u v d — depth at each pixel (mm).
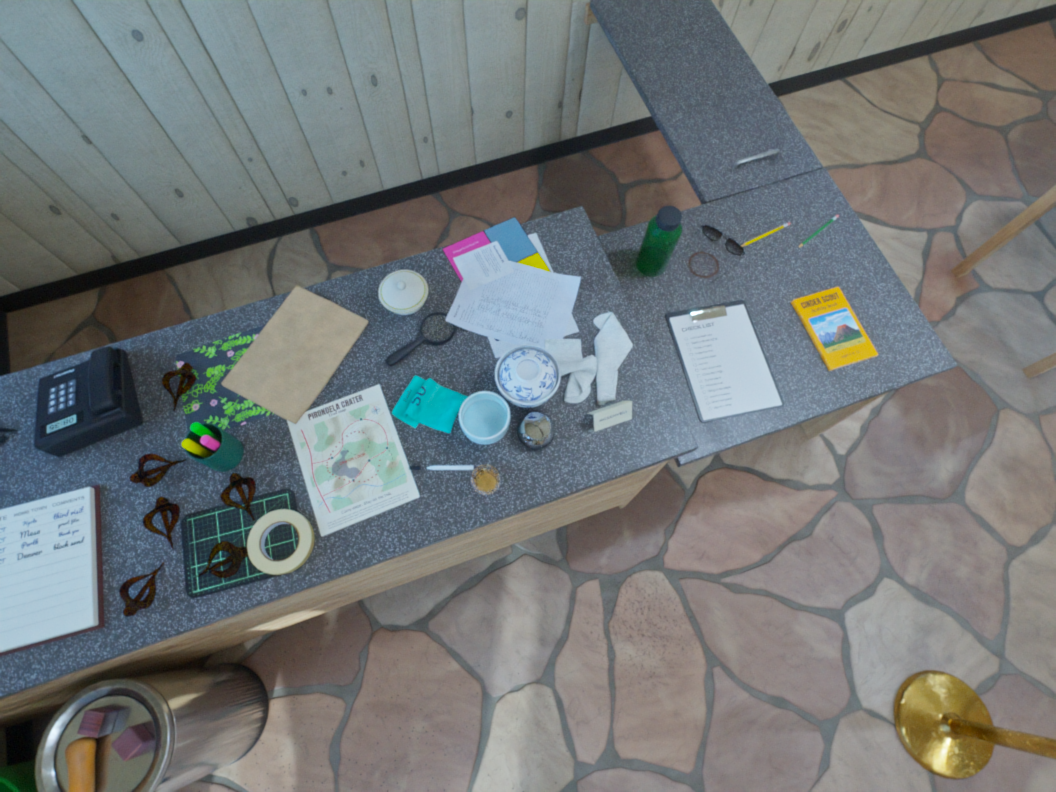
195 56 1807
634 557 2131
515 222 1532
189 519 1256
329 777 1885
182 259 2532
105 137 1939
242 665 1988
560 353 1398
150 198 2208
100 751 1394
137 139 1983
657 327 1607
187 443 1180
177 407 1348
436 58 2093
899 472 2248
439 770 1894
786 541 2158
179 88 1878
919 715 1925
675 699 1970
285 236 2606
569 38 2210
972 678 1999
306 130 2175
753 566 2126
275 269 2546
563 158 2768
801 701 1971
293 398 1351
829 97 2912
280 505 1268
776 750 1920
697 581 2104
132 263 2457
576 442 1324
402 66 2075
